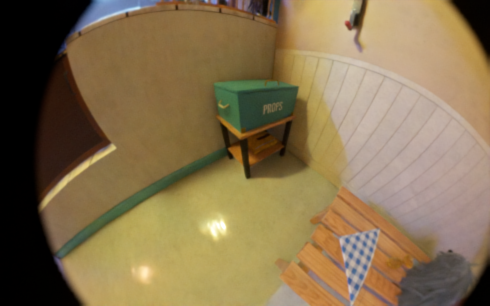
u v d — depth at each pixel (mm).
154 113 435
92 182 248
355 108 536
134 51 204
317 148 878
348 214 338
